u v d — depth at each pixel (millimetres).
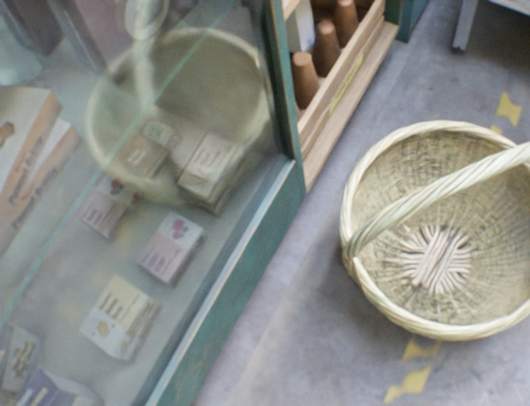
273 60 558
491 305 805
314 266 902
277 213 747
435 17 1229
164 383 571
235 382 794
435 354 817
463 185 584
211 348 683
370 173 859
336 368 808
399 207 585
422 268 889
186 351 597
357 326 845
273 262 906
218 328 682
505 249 866
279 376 801
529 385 782
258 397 782
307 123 803
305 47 914
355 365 810
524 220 846
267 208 697
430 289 867
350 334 838
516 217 947
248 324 846
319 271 897
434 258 899
